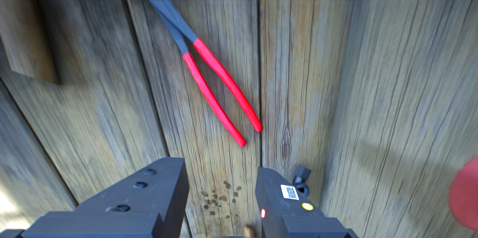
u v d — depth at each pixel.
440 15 0.144
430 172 0.164
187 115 0.240
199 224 0.327
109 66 0.199
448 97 0.145
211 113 0.246
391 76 0.189
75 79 0.198
